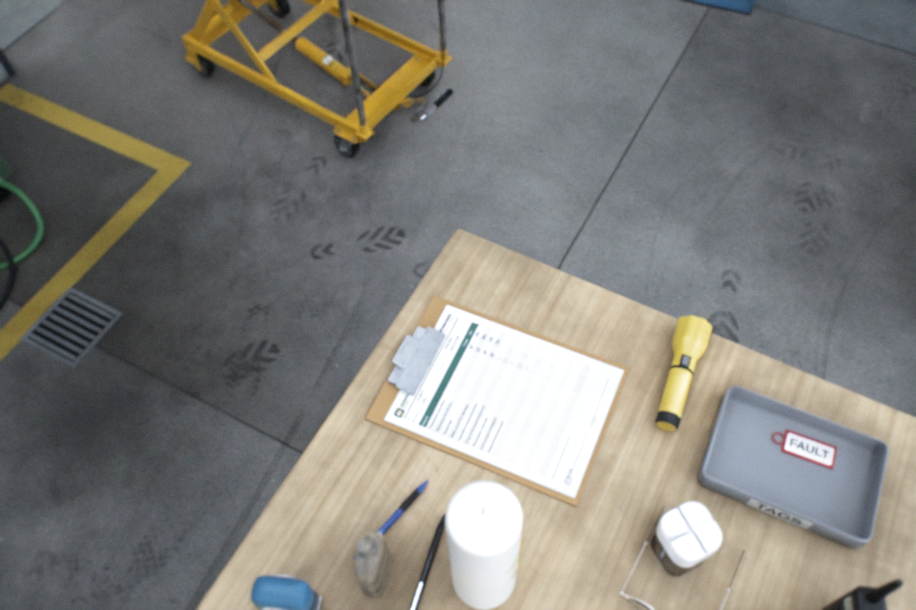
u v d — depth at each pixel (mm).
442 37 2406
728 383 1157
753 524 1045
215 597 996
